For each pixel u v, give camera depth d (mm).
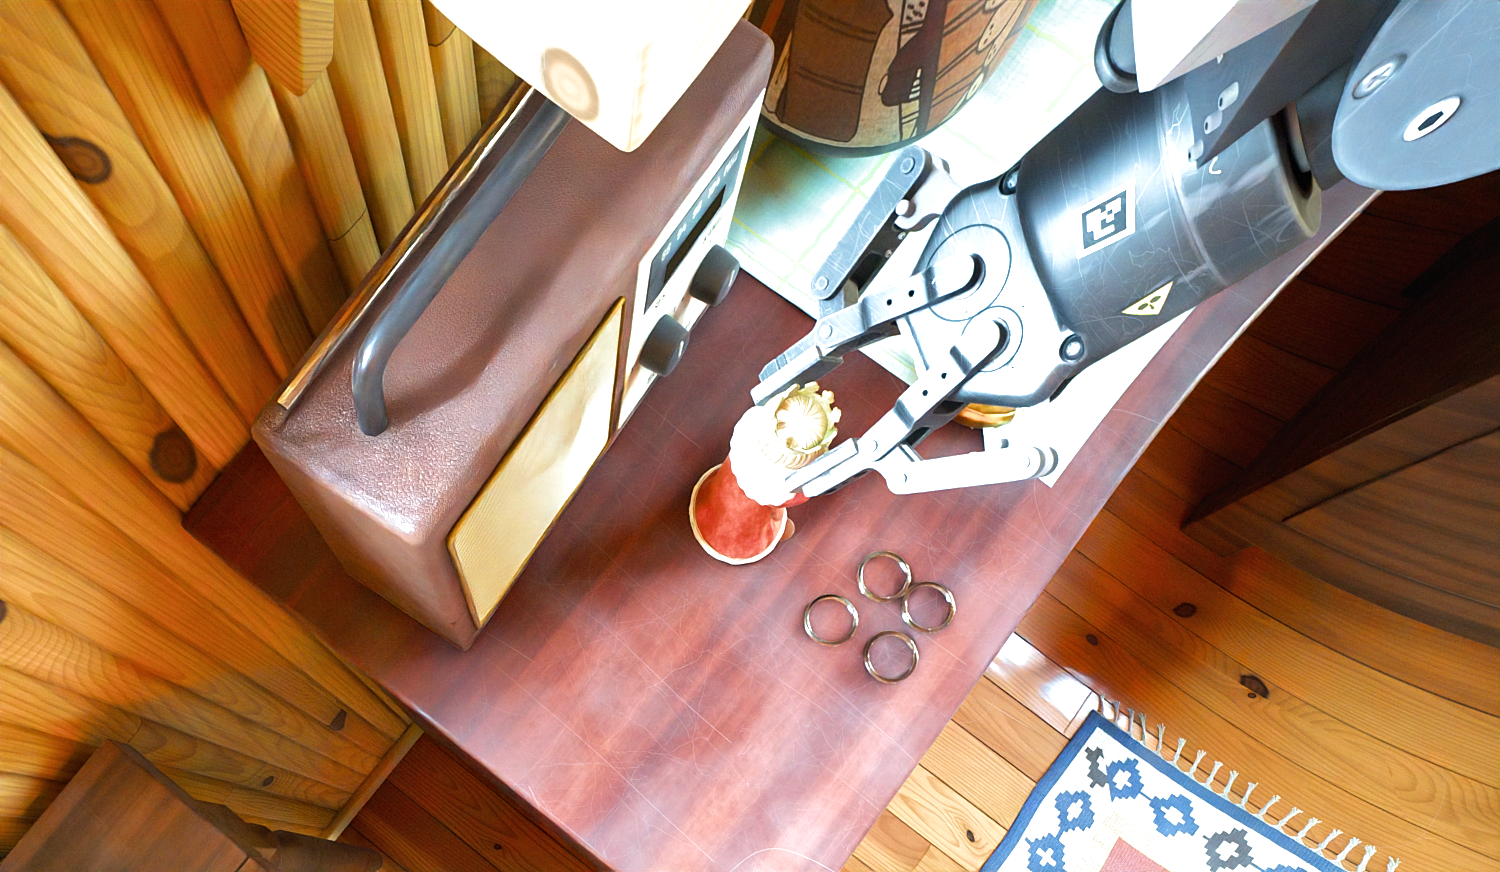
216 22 342
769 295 521
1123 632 1316
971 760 1288
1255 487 1209
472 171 342
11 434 374
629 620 492
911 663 489
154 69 332
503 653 490
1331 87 258
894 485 362
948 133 534
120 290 372
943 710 485
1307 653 1311
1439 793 1282
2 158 310
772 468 407
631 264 351
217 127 369
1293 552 1248
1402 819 1279
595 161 349
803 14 443
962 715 1297
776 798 478
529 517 432
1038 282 310
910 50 443
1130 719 1293
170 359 421
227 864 532
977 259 320
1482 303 1167
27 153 314
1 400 359
